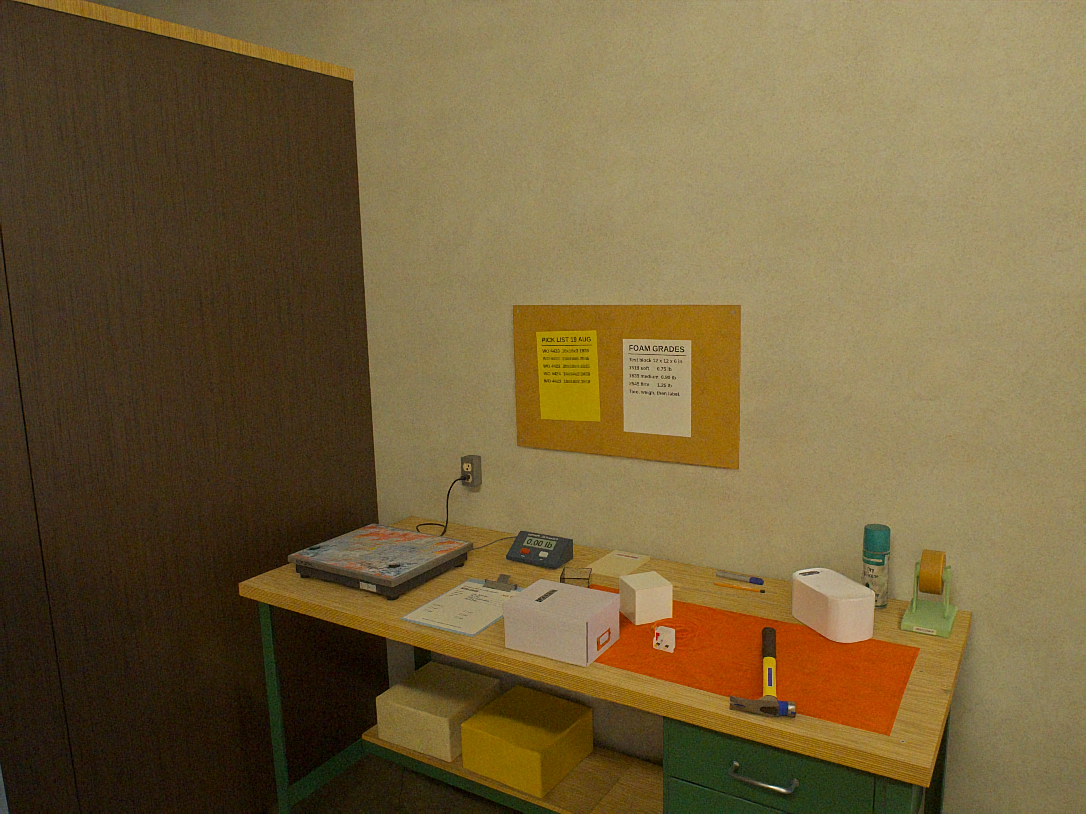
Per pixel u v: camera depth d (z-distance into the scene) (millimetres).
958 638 1888
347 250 2891
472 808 2735
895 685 1683
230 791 2611
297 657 2818
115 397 2206
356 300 2945
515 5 2472
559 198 2495
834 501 2194
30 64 1958
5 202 1935
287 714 2796
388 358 2967
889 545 2053
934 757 1453
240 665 2616
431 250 2787
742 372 2275
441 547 2419
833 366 2141
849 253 2076
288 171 2647
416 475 2983
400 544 2455
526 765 2426
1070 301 1837
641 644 1910
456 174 2684
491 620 2058
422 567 2271
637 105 2316
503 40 2513
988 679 2053
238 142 2479
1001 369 1933
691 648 1872
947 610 1952
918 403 2044
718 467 2356
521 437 2697
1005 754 2057
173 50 2274
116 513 2230
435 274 2794
